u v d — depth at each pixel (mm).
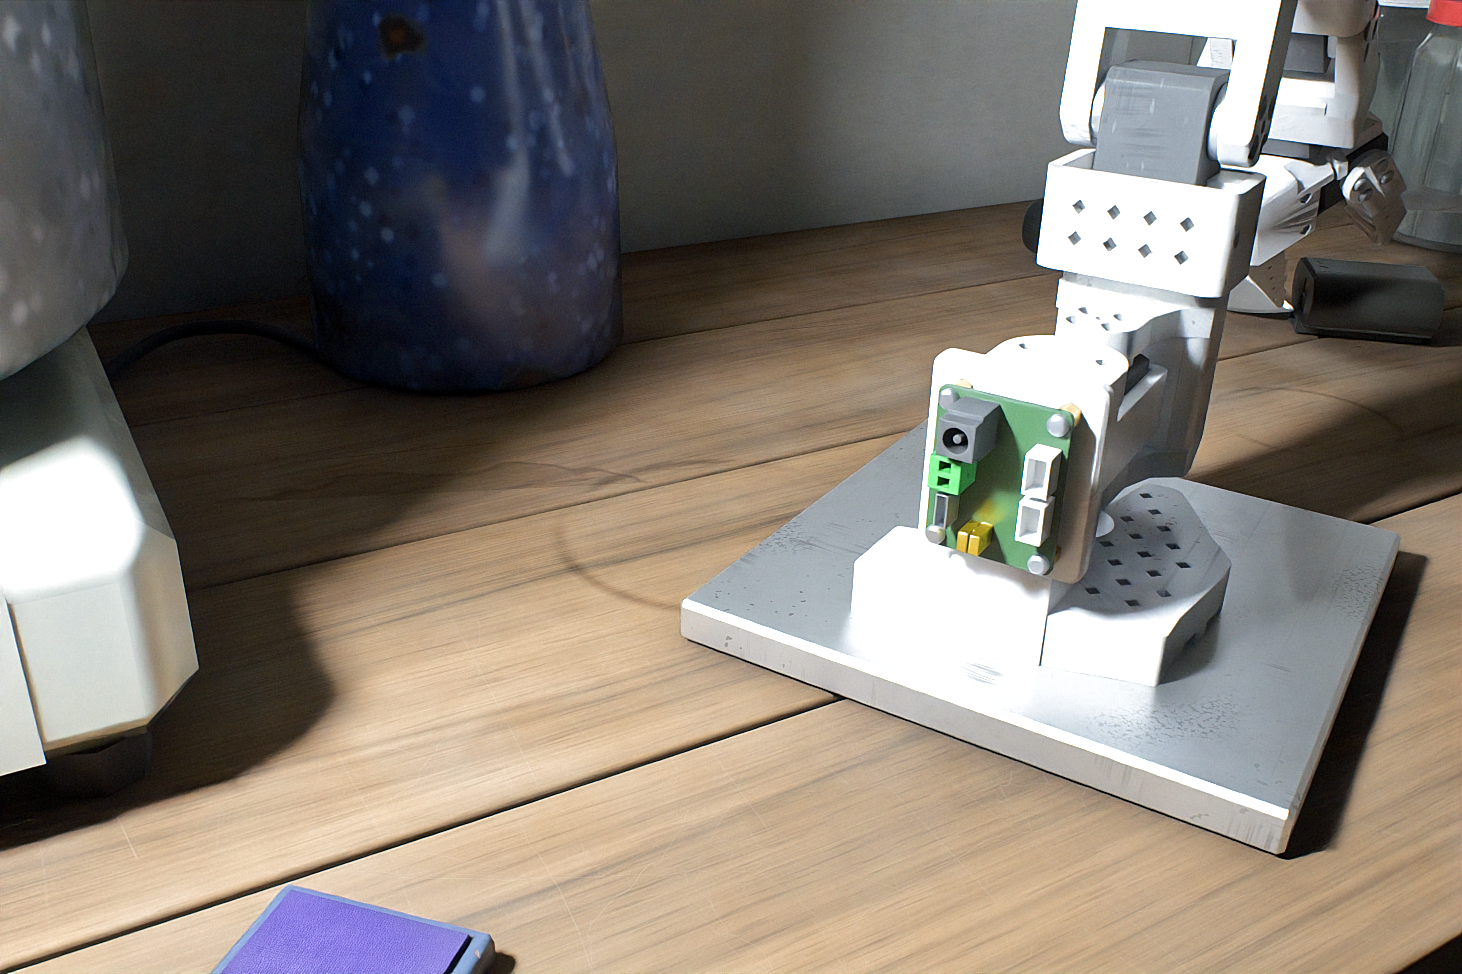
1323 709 328
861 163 793
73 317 315
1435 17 748
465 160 495
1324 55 450
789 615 362
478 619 383
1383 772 328
